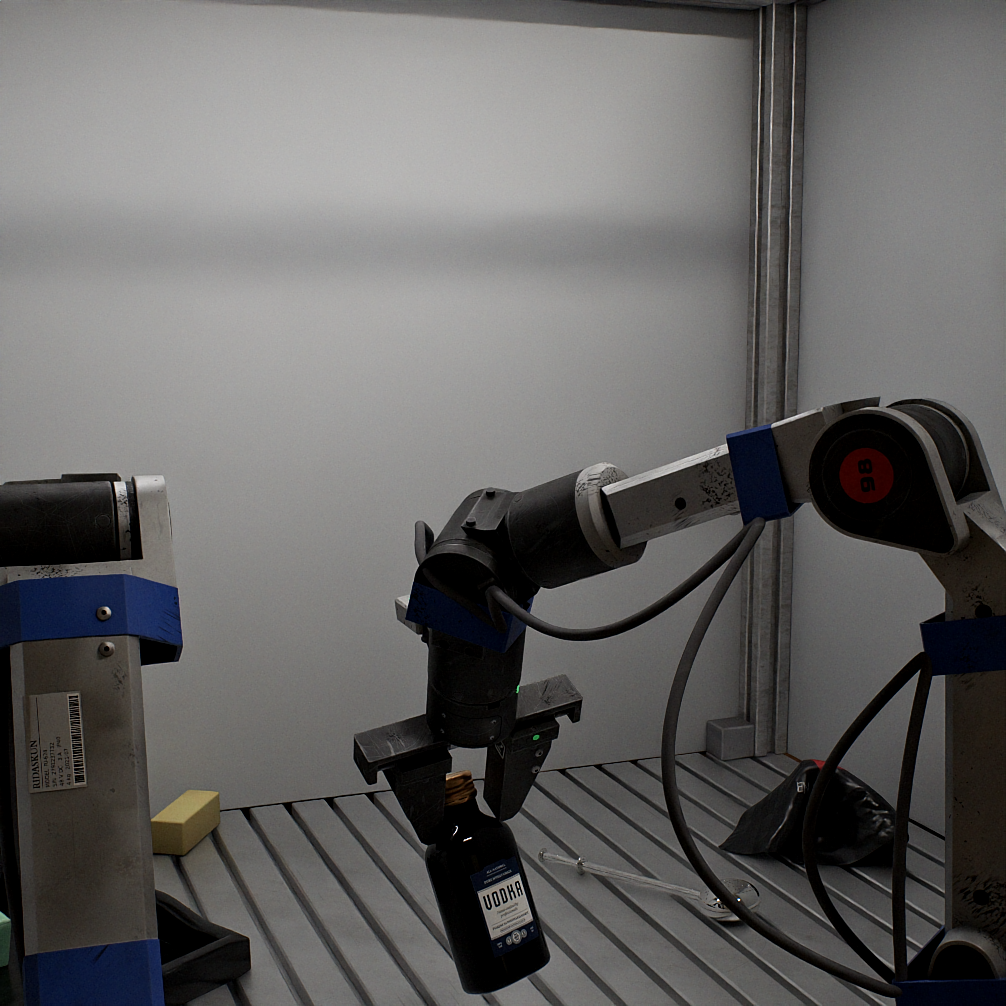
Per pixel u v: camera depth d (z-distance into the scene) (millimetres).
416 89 1414
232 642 1422
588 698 1567
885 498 694
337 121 1391
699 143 1528
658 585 1579
